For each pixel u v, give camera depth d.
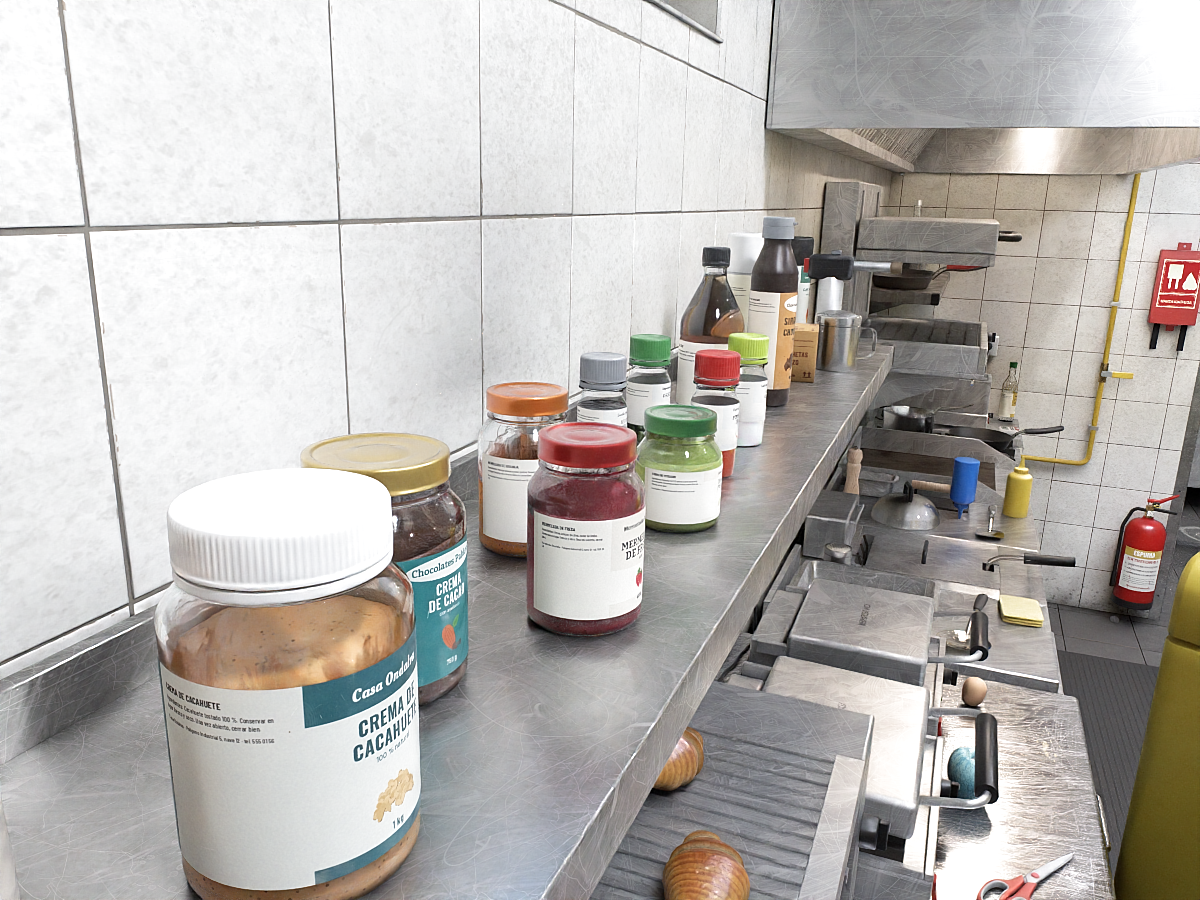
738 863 0.759
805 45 1.703
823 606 1.752
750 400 0.996
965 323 2.958
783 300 1.171
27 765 0.432
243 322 0.562
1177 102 1.511
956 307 4.255
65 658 0.459
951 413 4.006
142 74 0.474
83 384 0.465
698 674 0.557
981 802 1.186
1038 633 2.114
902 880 1.197
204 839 0.335
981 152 4.050
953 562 2.509
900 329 2.782
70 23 0.435
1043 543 4.358
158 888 0.358
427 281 0.745
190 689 0.318
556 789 0.424
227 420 0.559
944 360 2.494
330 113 0.612
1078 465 4.189
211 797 0.327
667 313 1.348
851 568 2.302
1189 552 5.097
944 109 1.642
